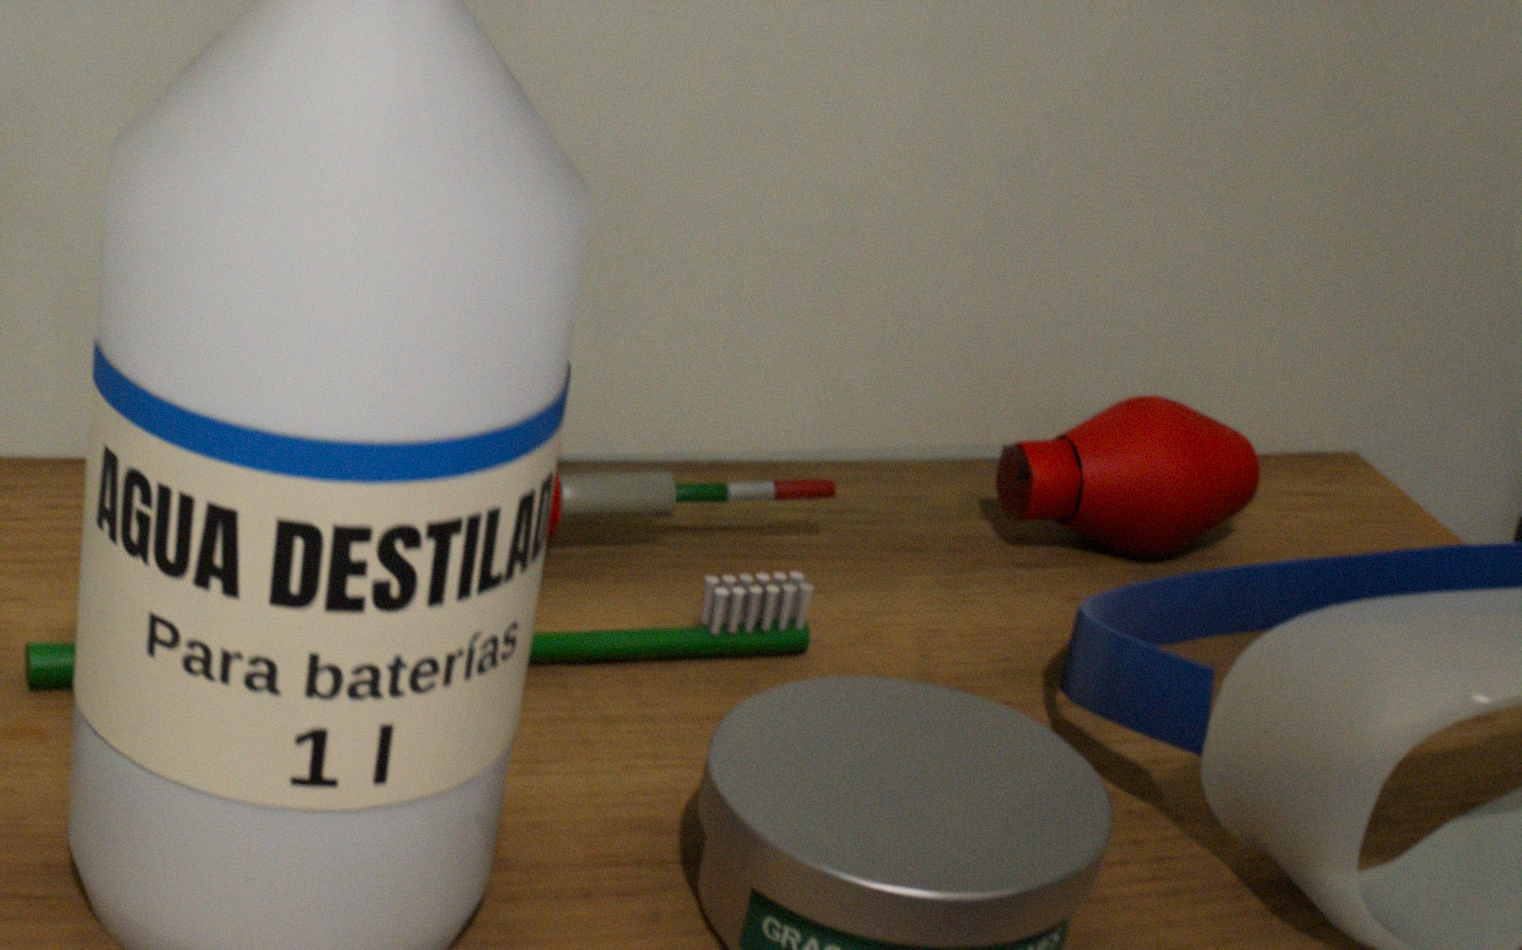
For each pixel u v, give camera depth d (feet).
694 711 1.787
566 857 1.590
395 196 1.255
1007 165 2.181
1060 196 2.202
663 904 1.543
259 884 1.373
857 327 2.212
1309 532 2.164
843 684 1.618
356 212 1.249
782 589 1.873
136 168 1.314
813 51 2.109
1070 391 2.278
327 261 1.245
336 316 1.254
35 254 2.055
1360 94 2.223
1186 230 2.239
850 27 2.107
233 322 1.269
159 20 2.003
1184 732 1.603
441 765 1.372
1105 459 2.037
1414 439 2.380
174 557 1.326
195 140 1.293
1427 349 2.343
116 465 1.350
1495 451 2.409
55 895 1.500
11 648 1.793
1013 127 2.169
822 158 2.146
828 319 2.204
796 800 1.473
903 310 2.214
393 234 1.248
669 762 1.715
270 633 1.316
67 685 1.739
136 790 1.391
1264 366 2.311
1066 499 2.043
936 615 1.961
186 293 1.282
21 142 2.019
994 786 1.500
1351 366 2.332
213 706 1.340
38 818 1.582
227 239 1.258
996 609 1.978
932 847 1.428
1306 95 2.213
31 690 1.738
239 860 1.369
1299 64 2.199
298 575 1.302
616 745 1.733
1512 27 2.230
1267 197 2.243
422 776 1.366
